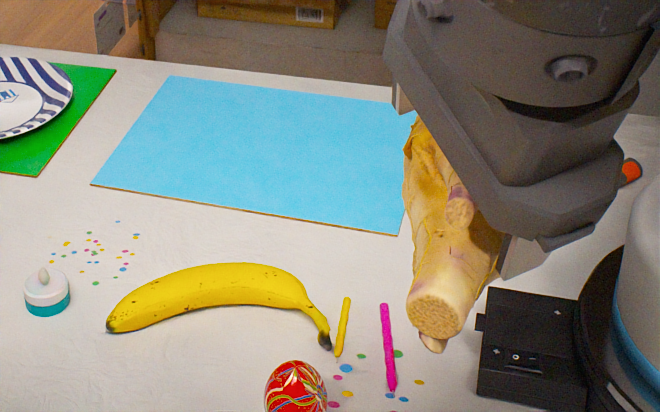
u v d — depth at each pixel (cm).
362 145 102.7
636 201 70.2
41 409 75.2
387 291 84.4
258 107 110.2
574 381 71.0
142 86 116.3
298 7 254.7
